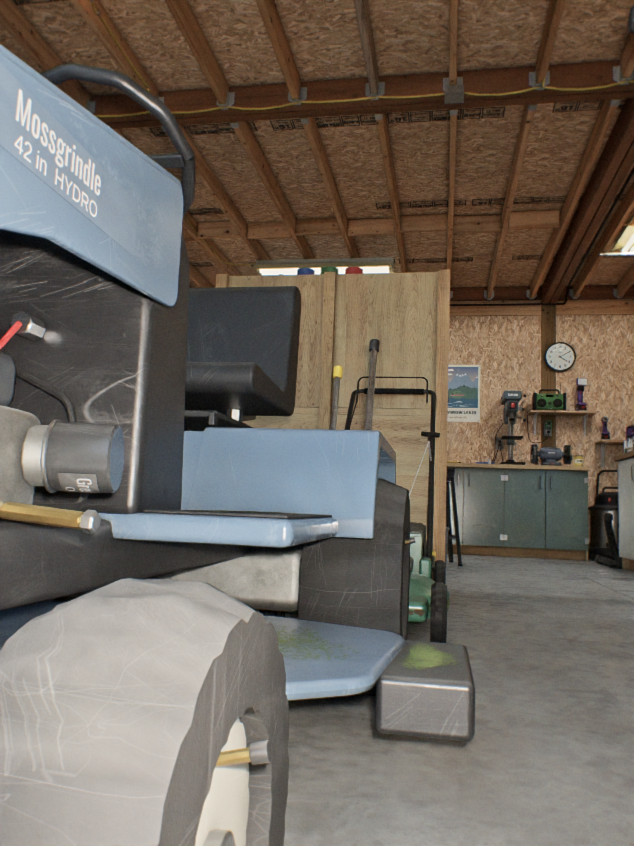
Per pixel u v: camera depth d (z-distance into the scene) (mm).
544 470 6396
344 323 3661
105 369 900
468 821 866
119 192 711
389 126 4304
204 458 1325
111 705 326
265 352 1688
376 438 1294
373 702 1384
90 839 288
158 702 333
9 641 383
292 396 1714
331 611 1274
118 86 1071
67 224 615
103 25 3360
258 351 1691
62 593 762
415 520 3472
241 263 6854
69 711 323
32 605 1225
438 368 3508
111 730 317
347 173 4928
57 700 327
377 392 3517
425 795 940
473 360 7226
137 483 880
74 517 618
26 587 693
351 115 4200
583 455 6921
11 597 669
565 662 1840
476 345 7241
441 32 3443
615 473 6849
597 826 866
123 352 899
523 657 1883
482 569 4840
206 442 1343
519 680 1618
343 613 1273
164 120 1103
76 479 654
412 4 3260
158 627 376
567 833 844
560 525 6312
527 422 7025
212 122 4085
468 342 7259
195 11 3365
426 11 3302
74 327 916
